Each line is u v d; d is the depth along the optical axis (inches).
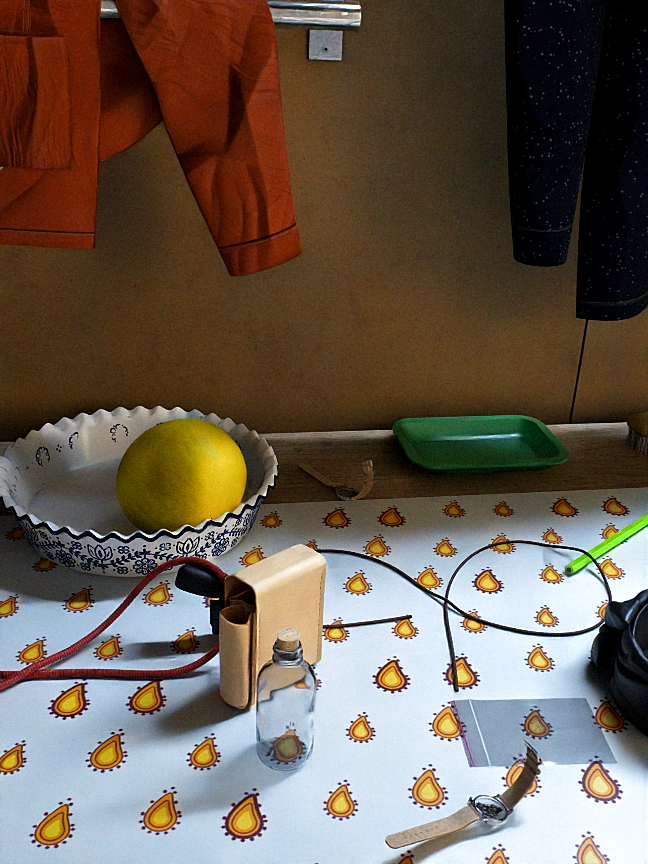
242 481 34.00
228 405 44.07
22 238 34.70
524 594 33.42
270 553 35.07
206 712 27.31
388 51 38.65
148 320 41.71
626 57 35.41
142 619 31.12
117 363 42.31
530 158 35.66
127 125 34.56
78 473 39.24
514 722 27.52
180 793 24.55
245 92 33.54
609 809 24.72
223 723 26.94
